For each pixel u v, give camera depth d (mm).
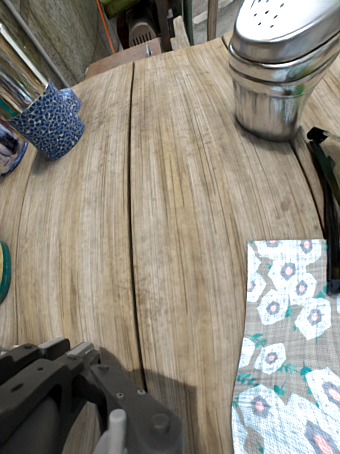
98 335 149
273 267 132
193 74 218
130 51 566
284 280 127
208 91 200
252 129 163
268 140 164
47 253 184
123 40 923
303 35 83
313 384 99
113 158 197
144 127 201
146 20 773
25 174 239
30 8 461
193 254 151
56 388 58
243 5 102
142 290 152
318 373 100
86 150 212
